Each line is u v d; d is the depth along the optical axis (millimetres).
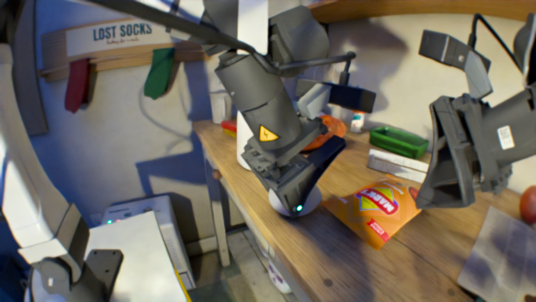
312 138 224
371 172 426
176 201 1044
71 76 558
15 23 91
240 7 136
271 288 809
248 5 136
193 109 922
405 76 575
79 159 734
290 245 247
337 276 199
